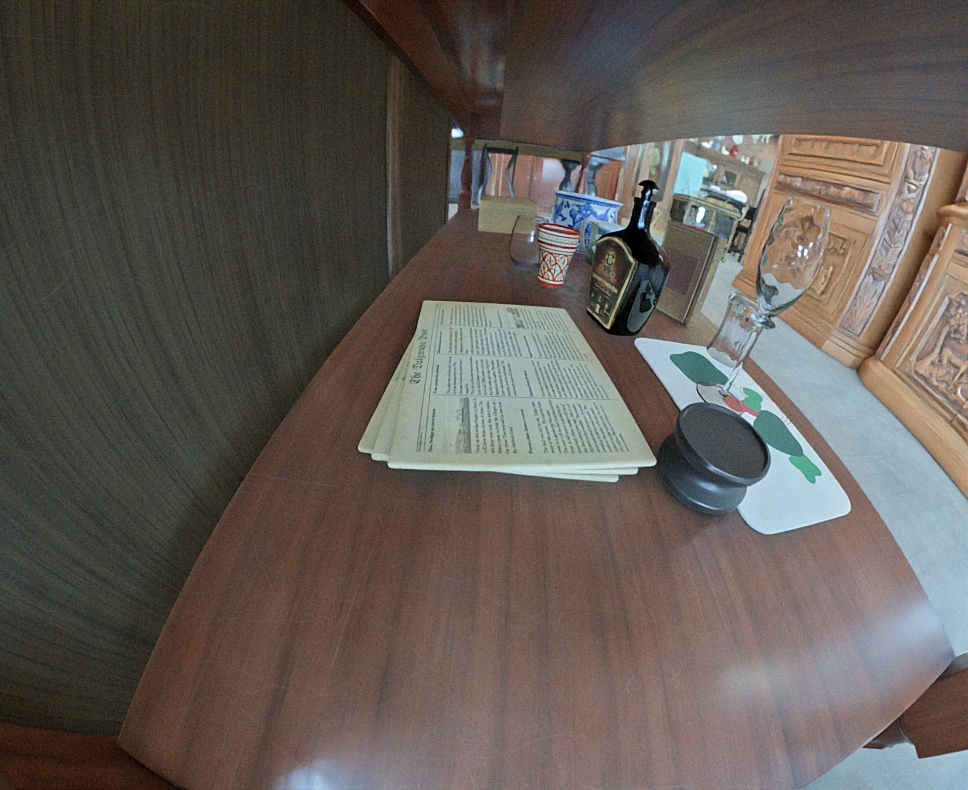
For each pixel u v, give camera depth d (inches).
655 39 7.83
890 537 6.02
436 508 8.27
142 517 5.91
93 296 4.33
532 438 9.50
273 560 6.46
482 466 8.60
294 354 14.37
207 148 6.50
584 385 11.89
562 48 11.02
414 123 27.32
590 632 5.69
